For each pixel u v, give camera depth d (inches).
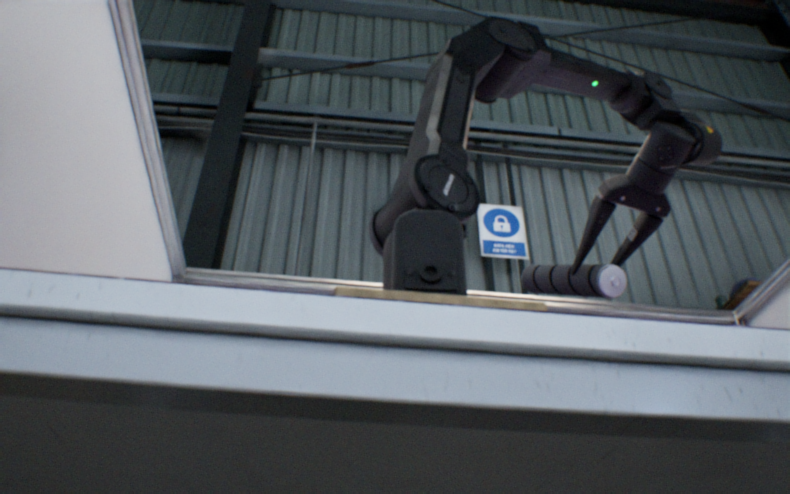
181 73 157.96
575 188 147.73
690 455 21.49
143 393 14.70
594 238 36.54
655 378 15.85
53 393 14.86
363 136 142.14
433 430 19.86
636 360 16.06
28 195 33.81
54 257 37.83
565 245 137.40
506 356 15.75
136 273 54.83
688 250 139.23
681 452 21.26
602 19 190.73
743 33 195.12
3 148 30.71
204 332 15.20
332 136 143.79
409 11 177.41
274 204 135.52
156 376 14.40
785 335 16.61
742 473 23.03
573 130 151.59
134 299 15.04
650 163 33.74
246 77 145.77
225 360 14.83
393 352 15.46
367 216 136.06
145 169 54.81
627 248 37.16
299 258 121.19
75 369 14.26
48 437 21.21
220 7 175.71
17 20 30.76
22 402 18.94
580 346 15.70
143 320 14.91
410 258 17.99
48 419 19.94
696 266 137.24
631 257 137.21
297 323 15.18
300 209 135.59
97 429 20.47
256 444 21.13
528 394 15.21
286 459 22.22
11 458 23.11
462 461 22.07
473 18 178.71
